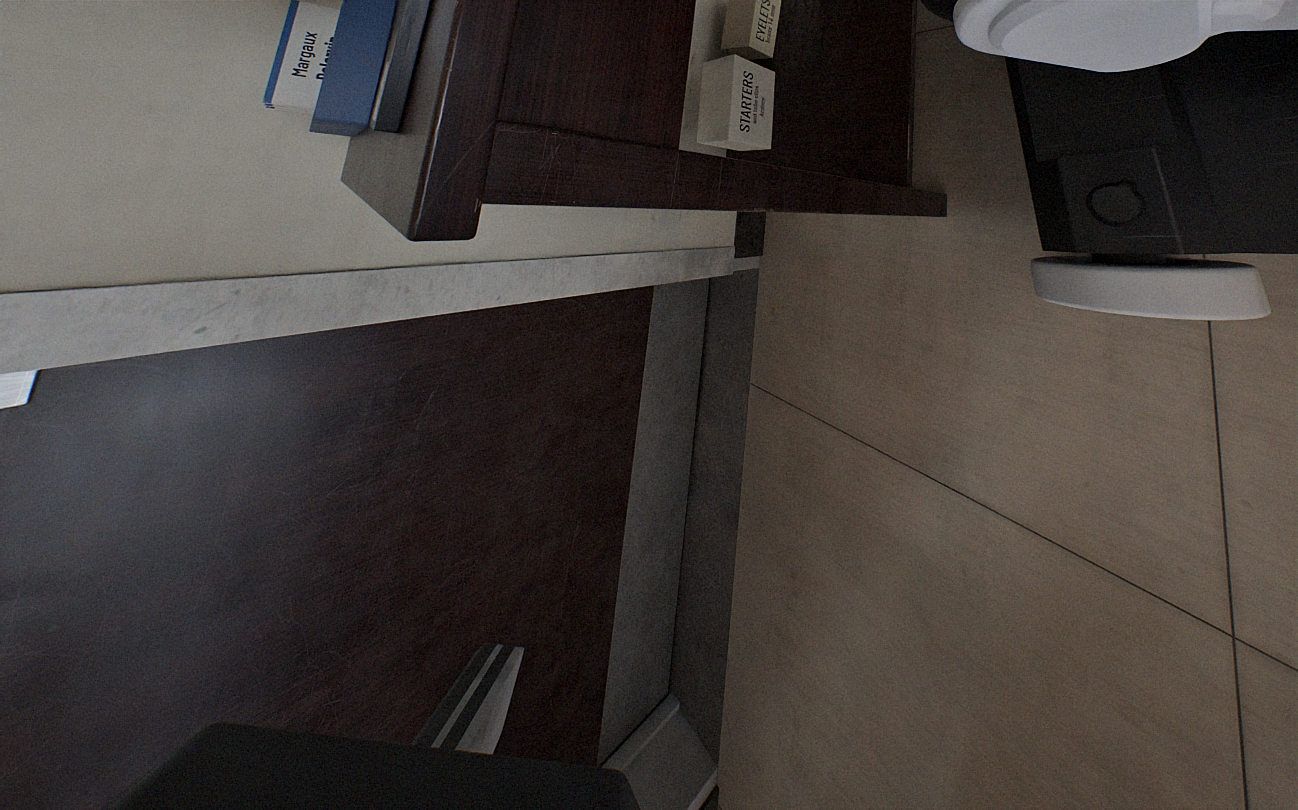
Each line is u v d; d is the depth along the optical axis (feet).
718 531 3.051
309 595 1.739
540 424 2.452
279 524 1.685
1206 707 1.497
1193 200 1.312
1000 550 1.957
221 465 1.581
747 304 3.237
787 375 2.889
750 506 2.906
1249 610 1.471
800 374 2.823
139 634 1.439
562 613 2.510
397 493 1.960
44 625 1.314
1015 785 1.788
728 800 2.642
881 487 2.355
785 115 2.526
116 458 1.417
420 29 0.693
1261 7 0.661
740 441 3.058
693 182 0.943
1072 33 0.660
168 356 1.502
